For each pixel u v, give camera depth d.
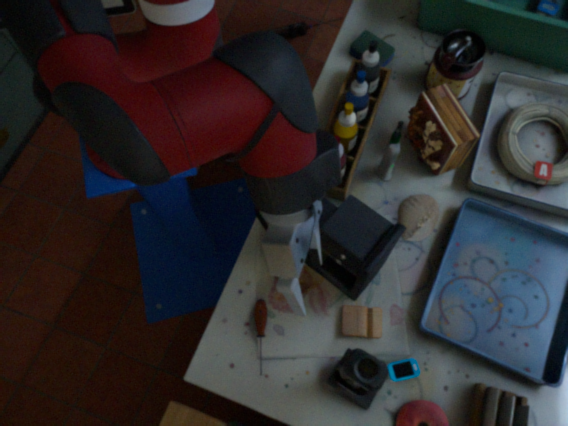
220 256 1.925
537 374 0.988
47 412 1.753
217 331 1.030
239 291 1.059
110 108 0.410
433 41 1.285
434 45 1.281
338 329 1.026
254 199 0.543
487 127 1.187
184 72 0.441
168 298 1.870
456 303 1.039
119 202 2.032
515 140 1.131
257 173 0.505
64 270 1.932
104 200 2.036
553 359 0.997
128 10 0.786
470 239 1.088
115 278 1.917
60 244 1.971
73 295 1.899
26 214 2.019
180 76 0.437
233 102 0.436
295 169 0.502
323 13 2.363
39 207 2.029
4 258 1.956
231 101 0.435
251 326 1.033
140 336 1.836
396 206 1.124
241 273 1.074
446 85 1.070
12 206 2.033
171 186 1.318
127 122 0.411
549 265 1.065
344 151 1.144
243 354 1.013
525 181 1.135
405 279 1.063
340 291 1.055
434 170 1.133
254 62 0.438
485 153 1.162
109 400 1.761
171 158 0.431
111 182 1.125
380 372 0.666
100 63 0.422
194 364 1.008
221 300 1.053
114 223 2.001
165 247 1.943
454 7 1.184
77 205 2.030
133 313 1.867
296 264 0.555
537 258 1.070
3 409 1.762
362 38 1.254
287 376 0.996
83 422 1.738
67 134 2.150
